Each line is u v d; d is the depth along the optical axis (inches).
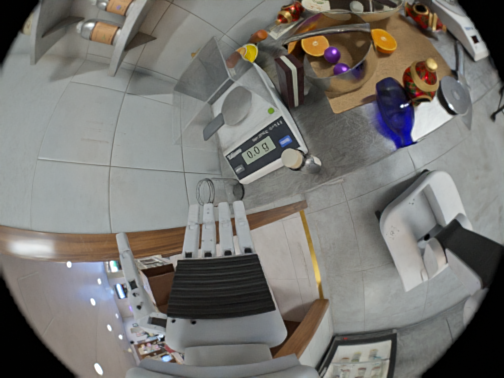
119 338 64.87
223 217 7.09
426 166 22.29
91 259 7.11
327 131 11.90
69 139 8.43
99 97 12.15
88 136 10.51
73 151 8.74
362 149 9.88
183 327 2.15
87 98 10.65
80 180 8.92
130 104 15.93
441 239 7.30
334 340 26.05
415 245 15.01
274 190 15.04
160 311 57.94
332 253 39.01
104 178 11.23
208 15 13.55
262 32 14.01
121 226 11.09
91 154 10.53
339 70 9.48
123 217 11.61
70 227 6.67
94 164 10.63
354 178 37.58
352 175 38.05
